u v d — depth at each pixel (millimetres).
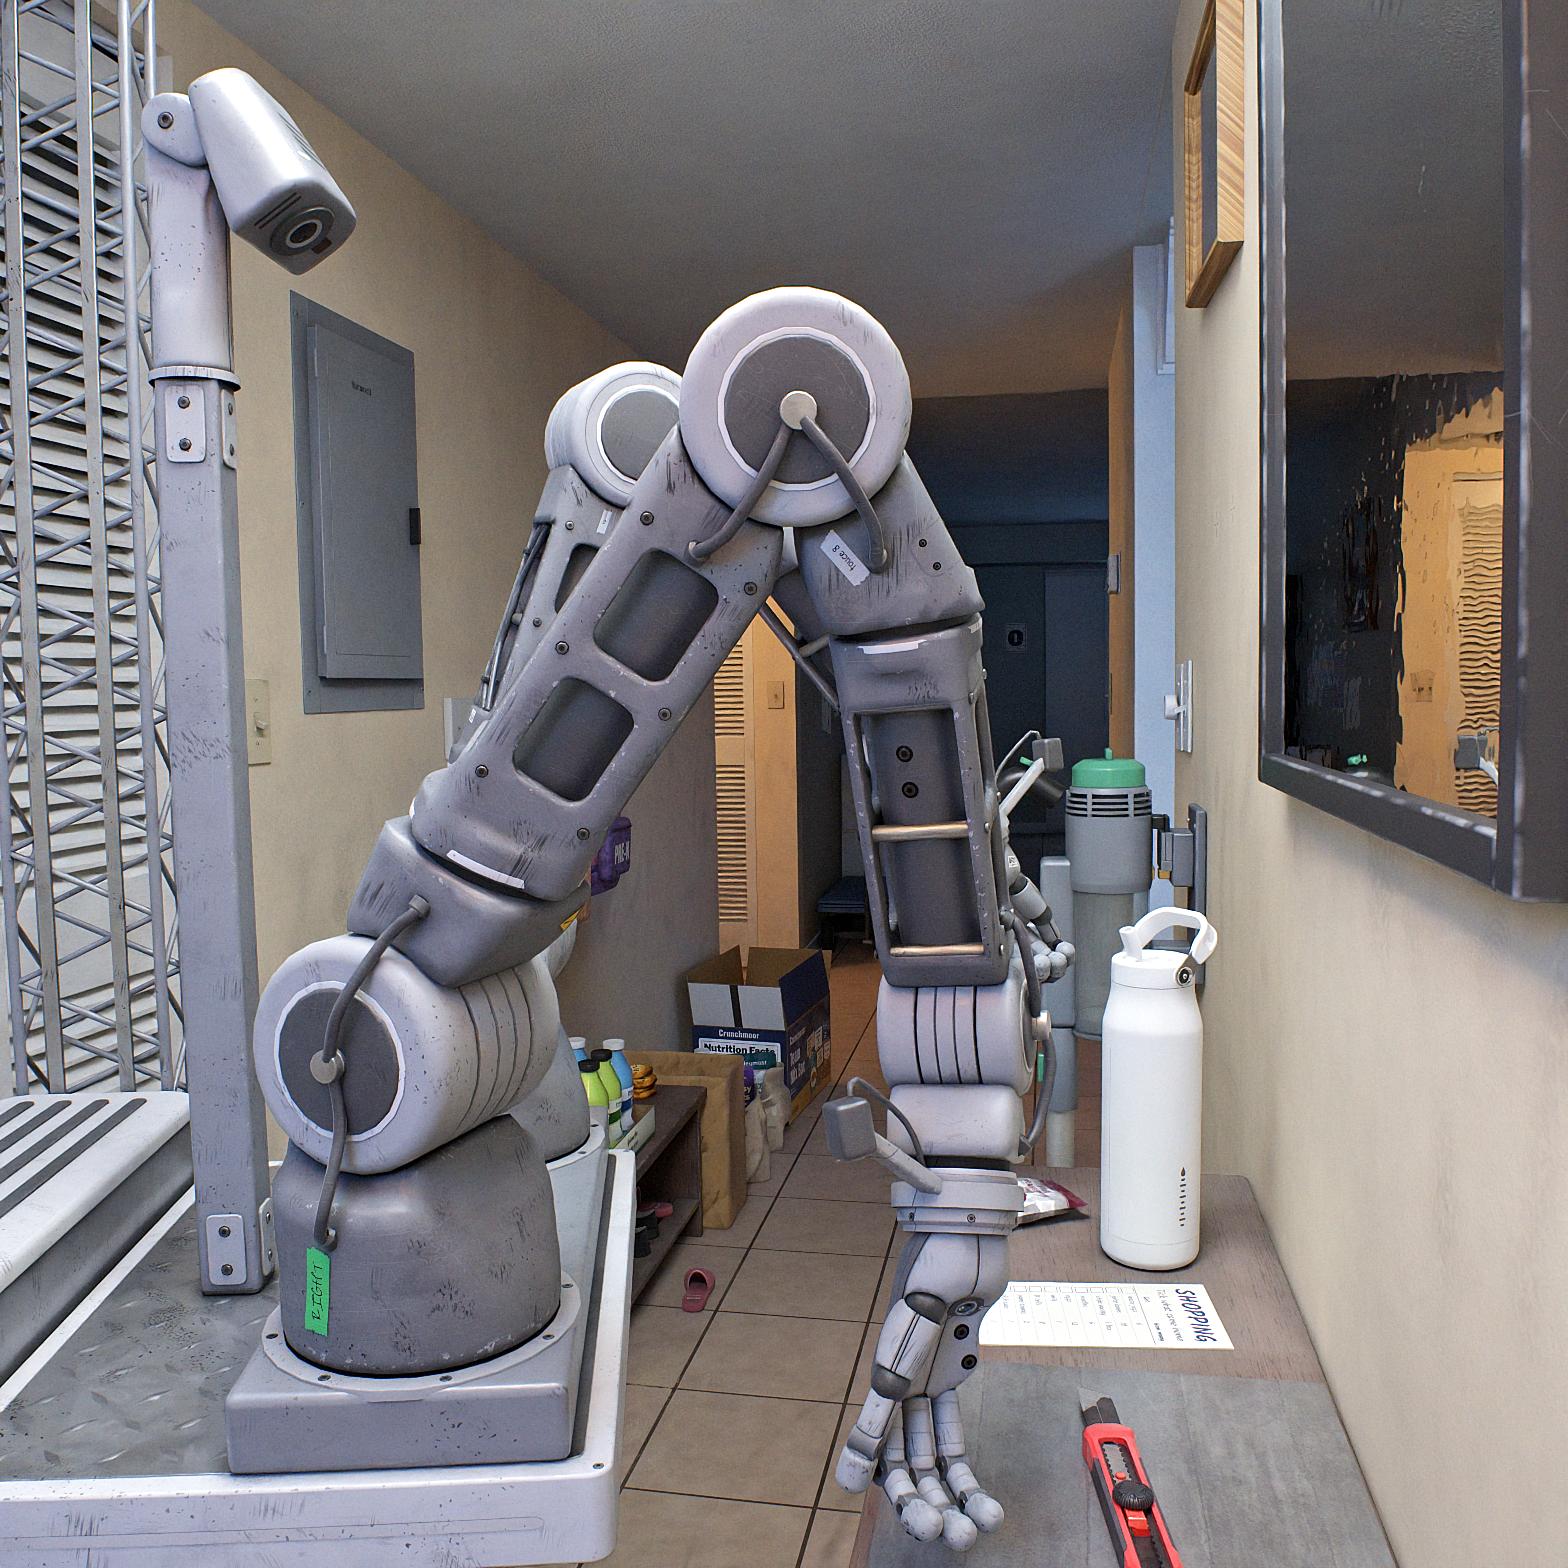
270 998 642
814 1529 1943
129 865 1069
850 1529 1941
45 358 1465
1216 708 1420
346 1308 623
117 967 1019
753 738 5776
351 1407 612
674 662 610
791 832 5754
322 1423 612
